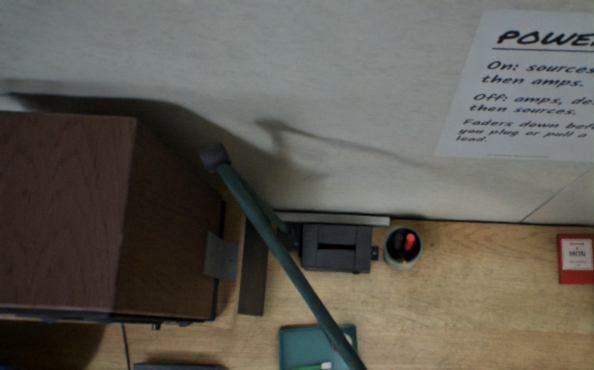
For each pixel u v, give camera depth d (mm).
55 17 405
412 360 978
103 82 510
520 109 511
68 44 443
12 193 490
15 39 442
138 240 517
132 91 527
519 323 990
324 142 639
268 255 1006
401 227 922
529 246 1012
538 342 984
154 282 559
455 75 462
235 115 573
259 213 490
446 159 680
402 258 916
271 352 978
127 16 398
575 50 405
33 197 490
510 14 363
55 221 487
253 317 988
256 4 375
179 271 627
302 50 433
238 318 987
